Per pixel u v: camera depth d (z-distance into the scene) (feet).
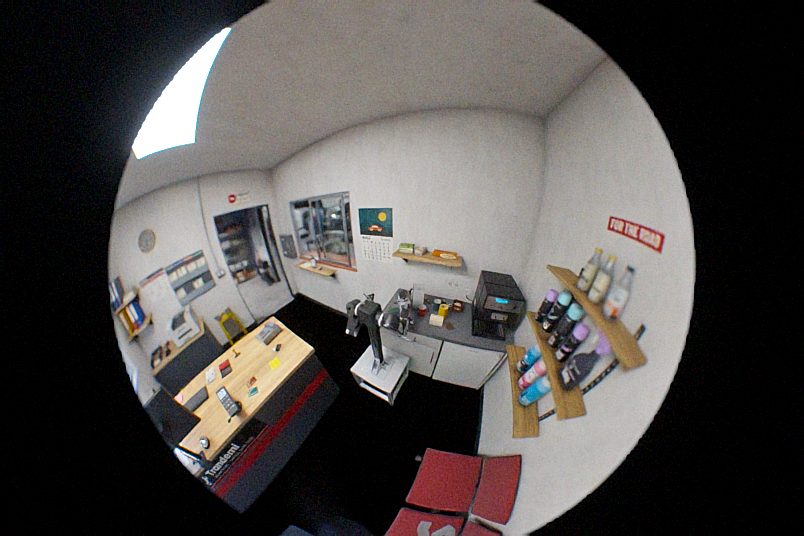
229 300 4.892
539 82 0.811
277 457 1.211
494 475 0.842
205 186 2.831
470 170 3.216
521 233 3.305
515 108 1.896
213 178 3.085
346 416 3.441
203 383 1.009
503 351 2.971
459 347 3.591
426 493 0.935
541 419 1.085
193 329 2.312
